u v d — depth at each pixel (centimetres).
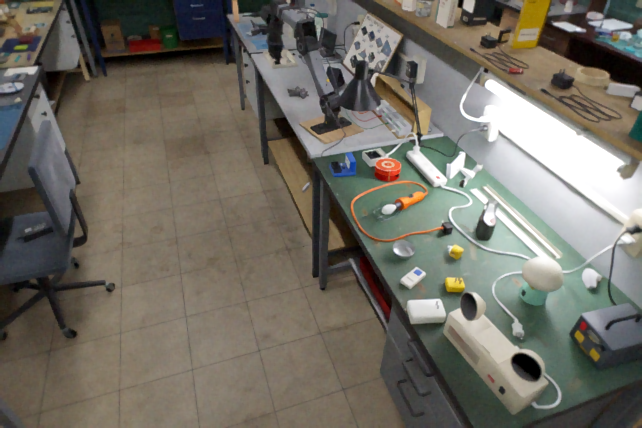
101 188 293.1
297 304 221.0
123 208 277.2
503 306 121.7
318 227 213.2
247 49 280.5
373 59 232.8
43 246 187.2
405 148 188.4
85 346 199.2
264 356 197.5
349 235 235.9
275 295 225.2
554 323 118.2
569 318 119.7
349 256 248.7
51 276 231.5
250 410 178.1
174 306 218.1
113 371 190.0
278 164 288.7
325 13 302.7
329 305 221.0
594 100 124.4
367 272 209.3
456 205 157.9
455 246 136.4
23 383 184.7
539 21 153.5
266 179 306.1
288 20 190.6
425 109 189.7
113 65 462.9
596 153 117.4
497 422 96.9
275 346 201.7
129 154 327.0
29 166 153.5
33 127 225.2
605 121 114.3
